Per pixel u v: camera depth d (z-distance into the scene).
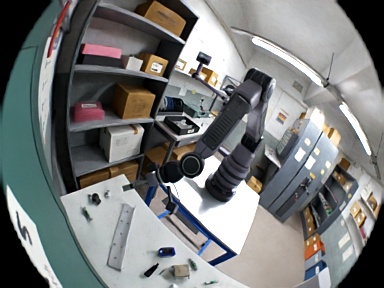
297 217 2.593
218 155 3.507
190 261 0.345
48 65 0.157
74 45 0.427
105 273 0.179
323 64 1.149
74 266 0.065
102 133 1.022
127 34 0.739
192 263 0.338
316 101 1.781
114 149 1.005
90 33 0.475
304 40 1.093
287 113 2.883
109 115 0.895
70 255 0.079
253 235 1.669
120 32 0.677
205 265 0.351
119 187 0.472
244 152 0.630
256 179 2.745
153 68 0.915
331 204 1.747
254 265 1.167
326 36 0.551
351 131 1.546
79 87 0.680
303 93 2.486
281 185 2.152
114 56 0.588
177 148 1.961
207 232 0.513
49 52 0.066
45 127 0.248
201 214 0.562
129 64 0.714
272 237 1.726
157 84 1.124
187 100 2.076
